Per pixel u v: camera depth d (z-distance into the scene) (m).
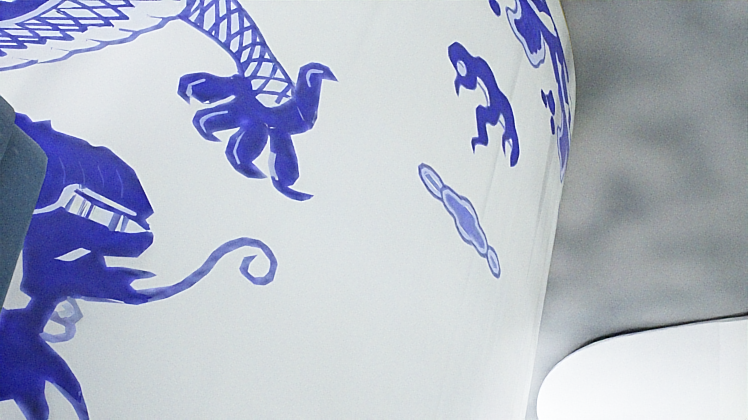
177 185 0.098
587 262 0.198
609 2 0.166
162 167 0.099
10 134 0.072
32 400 0.081
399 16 0.128
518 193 0.136
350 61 0.119
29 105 0.099
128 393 0.085
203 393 0.088
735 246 0.189
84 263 0.090
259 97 0.109
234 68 0.110
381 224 0.110
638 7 0.165
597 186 0.187
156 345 0.088
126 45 0.107
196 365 0.089
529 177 0.141
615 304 0.203
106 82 0.103
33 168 0.073
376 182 0.112
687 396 0.210
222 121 0.105
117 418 0.083
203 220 0.097
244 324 0.093
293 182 0.105
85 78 0.103
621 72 0.173
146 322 0.089
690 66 0.170
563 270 0.201
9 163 0.071
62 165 0.095
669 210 0.187
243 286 0.095
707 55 0.168
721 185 0.182
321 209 0.105
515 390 0.128
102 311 0.088
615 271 0.198
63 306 0.087
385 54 0.123
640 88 0.174
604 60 0.172
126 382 0.085
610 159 0.183
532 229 0.140
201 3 0.114
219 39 0.111
